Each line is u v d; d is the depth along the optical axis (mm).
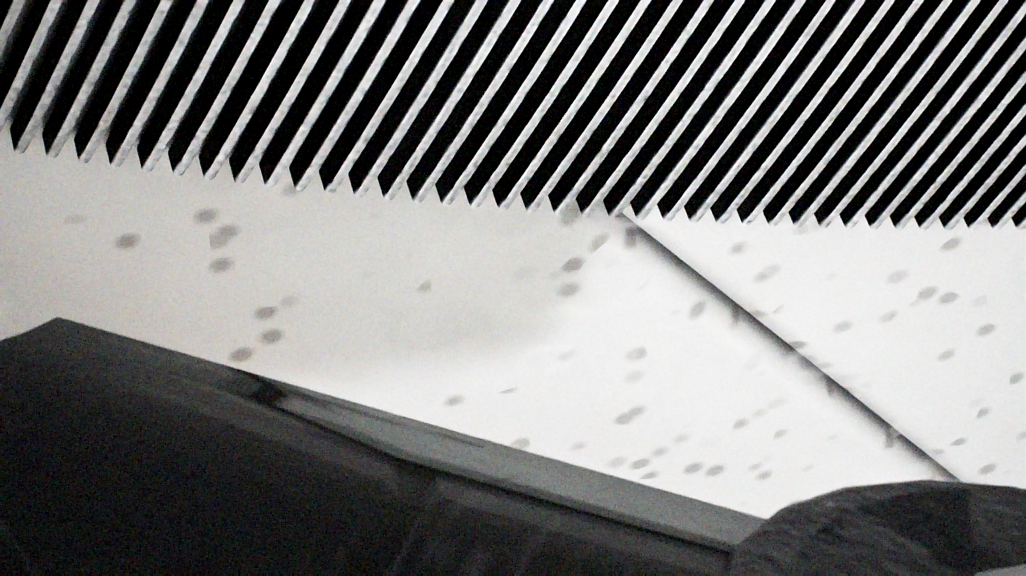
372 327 189
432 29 161
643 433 211
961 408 222
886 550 57
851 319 206
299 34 162
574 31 167
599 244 189
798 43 172
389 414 61
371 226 180
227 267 179
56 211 169
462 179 174
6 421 56
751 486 223
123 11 153
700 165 181
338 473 56
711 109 176
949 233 200
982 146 188
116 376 58
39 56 157
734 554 55
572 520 56
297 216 177
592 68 169
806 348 208
